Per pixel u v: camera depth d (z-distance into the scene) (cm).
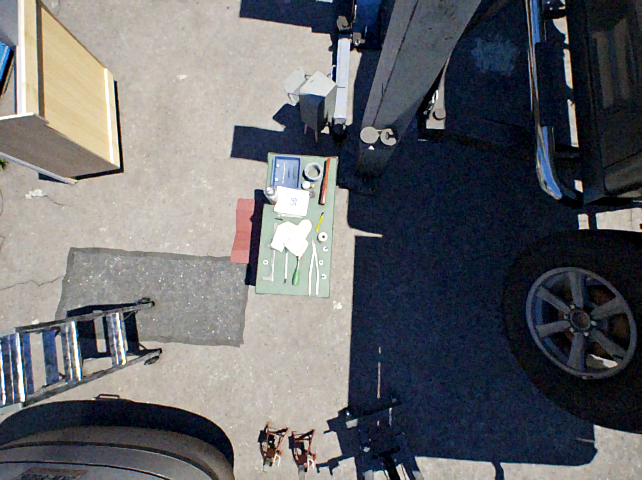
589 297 102.2
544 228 226.1
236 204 226.1
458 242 223.3
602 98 97.4
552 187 109.5
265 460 171.3
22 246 218.3
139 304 201.1
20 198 224.6
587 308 100.4
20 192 225.4
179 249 219.5
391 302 215.0
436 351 209.5
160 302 212.7
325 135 236.9
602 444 200.6
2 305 210.9
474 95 244.9
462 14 89.1
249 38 251.3
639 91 84.1
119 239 220.2
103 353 206.3
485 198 229.6
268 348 208.3
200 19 253.9
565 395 100.5
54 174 209.9
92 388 202.3
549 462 198.3
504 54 252.0
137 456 147.1
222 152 233.2
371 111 159.9
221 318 211.4
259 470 195.1
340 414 201.6
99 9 254.2
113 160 214.1
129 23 252.2
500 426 201.7
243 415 200.7
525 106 243.8
